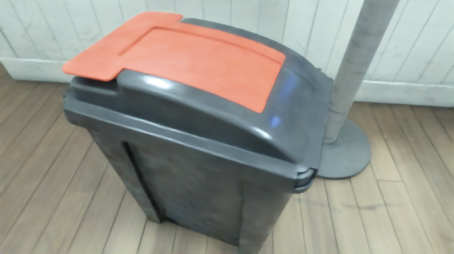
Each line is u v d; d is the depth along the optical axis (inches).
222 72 16.31
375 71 42.13
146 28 19.15
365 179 35.11
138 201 26.50
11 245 27.56
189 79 15.10
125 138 16.64
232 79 16.03
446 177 35.90
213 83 15.13
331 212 31.68
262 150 14.47
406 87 43.45
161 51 17.34
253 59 17.79
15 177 32.98
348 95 31.23
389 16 24.68
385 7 23.96
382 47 39.16
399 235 30.12
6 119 39.56
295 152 14.32
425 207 32.68
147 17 20.56
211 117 14.01
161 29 19.42
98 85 15.98
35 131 38.20
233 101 14.50
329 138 36.67
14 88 44.36
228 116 13.79
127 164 20.87
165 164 20.06
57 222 29.40
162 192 24.32
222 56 17.42
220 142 15.17
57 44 41.19
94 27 38.86
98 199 31.49
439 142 40.27
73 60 16.40
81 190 32.18
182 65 16.35
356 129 40.55
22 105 41.71
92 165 34.69
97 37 39.98
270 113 14.80
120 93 15.29
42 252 27.23
